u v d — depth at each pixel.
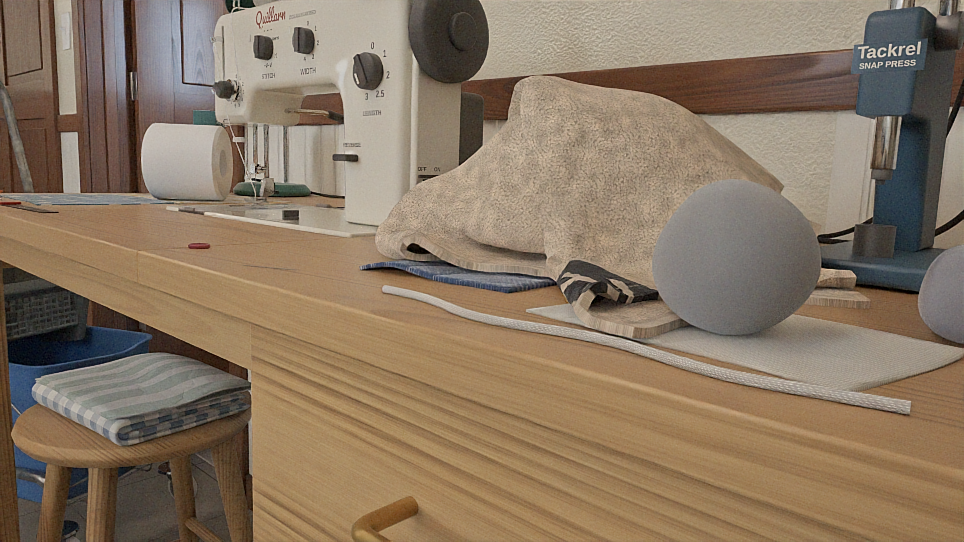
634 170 0.399
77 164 2.295
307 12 0.713
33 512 1.592
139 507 1.632
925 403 0.202
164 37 2.269
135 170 2.309
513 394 0.245
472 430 0.278
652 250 0.384
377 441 0.322
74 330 1.627
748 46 0.764
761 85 0.746
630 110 0.413
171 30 2.282
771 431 0.183
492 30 1.015
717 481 0.195
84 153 2.192
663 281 0.269
